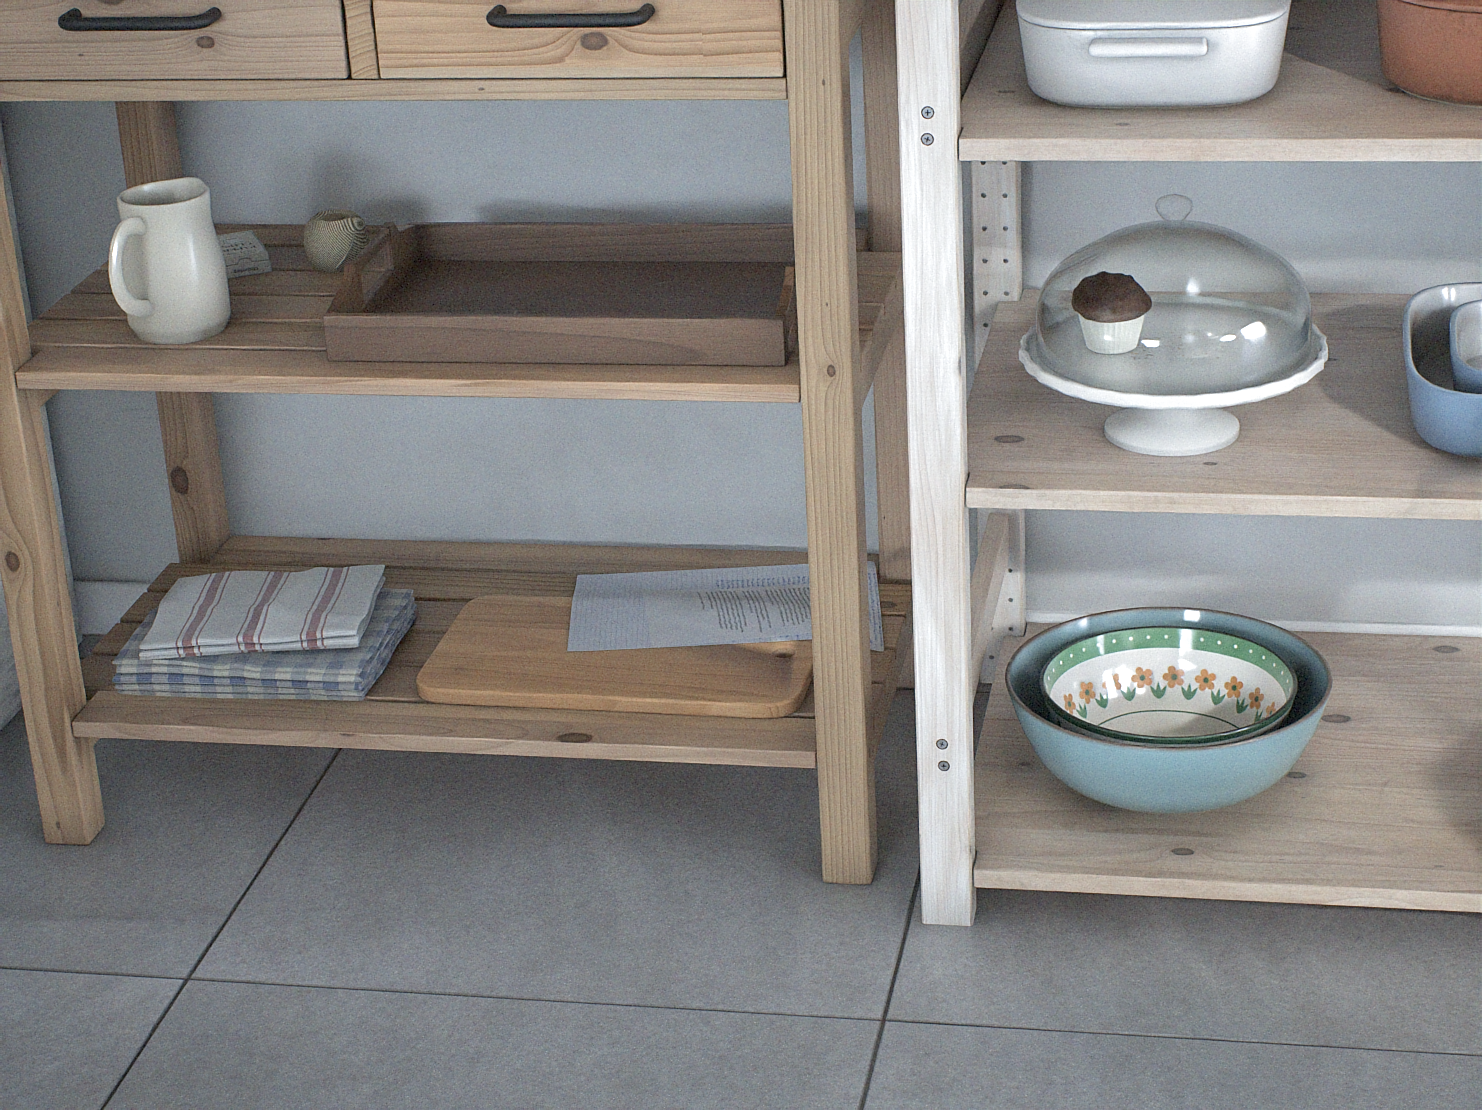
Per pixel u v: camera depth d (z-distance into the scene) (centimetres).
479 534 298.1
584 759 278.2
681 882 255.7
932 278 223.3
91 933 252.7
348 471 297.9
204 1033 237.0
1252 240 270.3
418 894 256.1
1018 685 256.6
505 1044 233.3
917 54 216.3
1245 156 215.1
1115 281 234.6
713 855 259.8
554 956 245.3
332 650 266.5
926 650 236.5
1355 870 240.9
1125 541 285.1
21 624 258.6
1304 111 220.7
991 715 270.4
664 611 273.4
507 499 295.9
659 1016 235.9
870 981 239.1
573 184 280.5
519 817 268.2
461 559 291.7
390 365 245.1
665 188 279.0
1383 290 269.9
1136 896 249.5
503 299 257.7
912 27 215.6
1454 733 262.4
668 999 238.2
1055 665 258.0
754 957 243.5
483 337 243.3
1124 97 222.2
